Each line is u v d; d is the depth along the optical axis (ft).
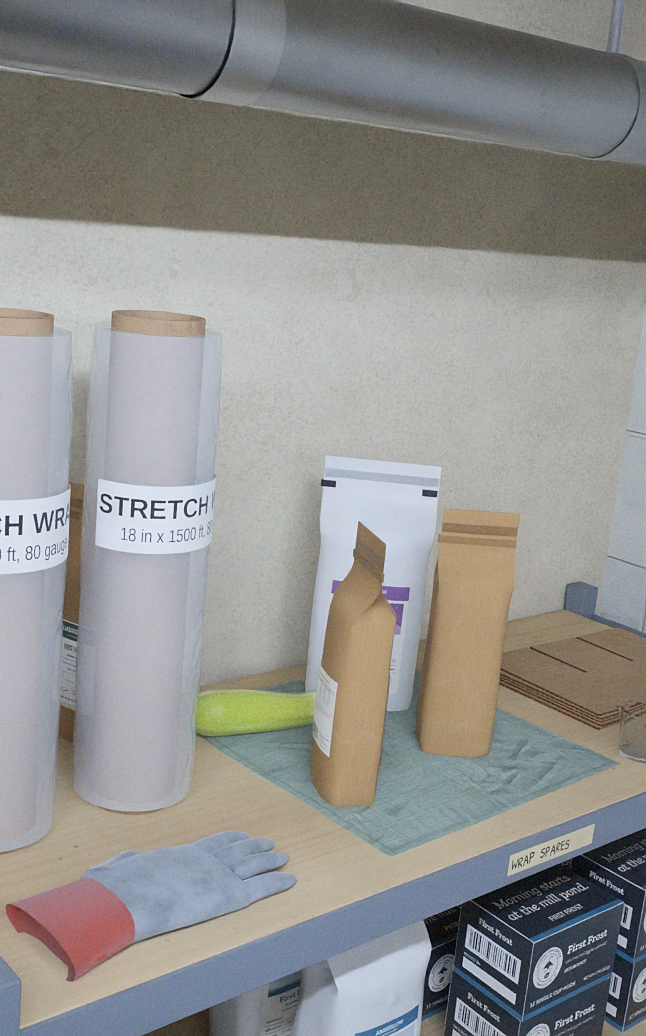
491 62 3.540
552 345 5.686
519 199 5.309
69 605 4.115
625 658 5.379
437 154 4.945
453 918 4.980
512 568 4.257
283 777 4.085
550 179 5.402
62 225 3.990
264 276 4.551
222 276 4.433
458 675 4.271
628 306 5.974
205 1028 4.676
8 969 2.752
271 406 4.723
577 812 4.033
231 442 4.643
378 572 3.741
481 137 3.764
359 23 3.220
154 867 3.280
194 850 3.410
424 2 4.712
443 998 4.891
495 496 5.692
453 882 3.649
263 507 4.821
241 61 3.025
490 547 4.266
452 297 5.197
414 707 4.767
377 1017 3.983
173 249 4.276
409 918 3.556
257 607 4.930
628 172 5.727
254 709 4.323
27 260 3.943
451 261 5.142
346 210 4.720
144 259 4.213
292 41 3.089
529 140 3.851
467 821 3.898
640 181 5.798
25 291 3.964
